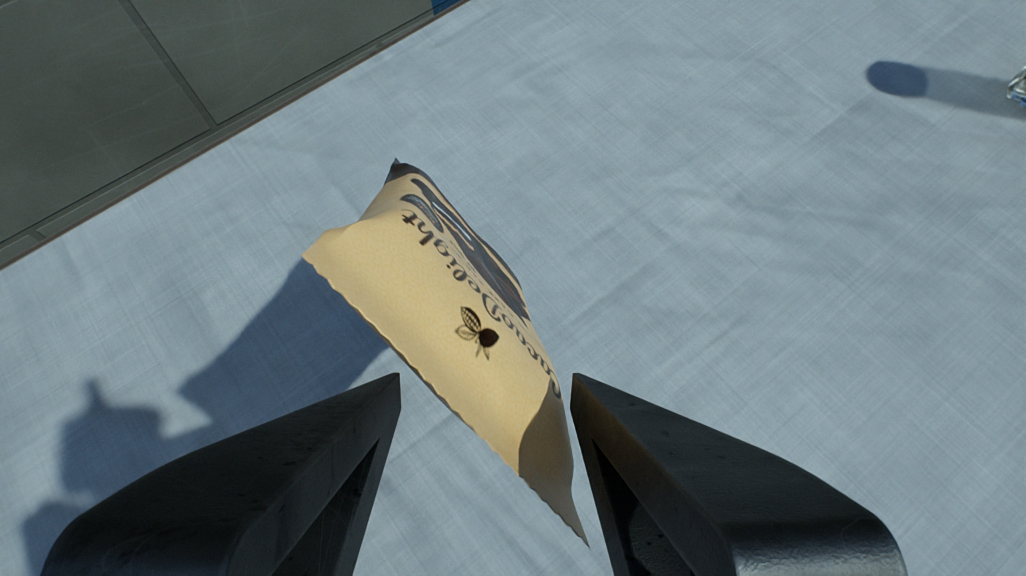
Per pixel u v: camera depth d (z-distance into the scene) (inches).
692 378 14.28
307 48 25.76
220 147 17.77
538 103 17.98
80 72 20.99
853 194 16.22
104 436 14.26
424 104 18.14
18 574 13.06
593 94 18.04
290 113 18.21
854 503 2.99
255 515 2.85
